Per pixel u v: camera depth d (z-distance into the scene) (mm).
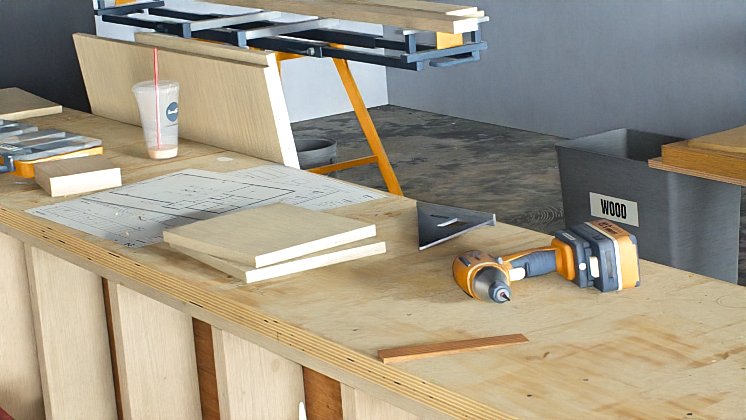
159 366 3054
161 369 3057
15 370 3723
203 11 8666
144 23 6963
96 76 4126
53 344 3347
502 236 2805
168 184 3369
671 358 2166
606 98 7871
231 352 2688
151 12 7385
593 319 2343
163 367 3059
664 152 3987
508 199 7052
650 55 7569
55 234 3088
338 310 2471
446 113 8951
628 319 2333
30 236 3277
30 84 9188
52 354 3350
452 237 2806
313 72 9091
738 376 2084
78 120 4154
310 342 2380
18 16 9144
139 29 8482
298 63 9030
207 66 3615
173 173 3466
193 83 3699
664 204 4676
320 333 2371
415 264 2680
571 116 8105
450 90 8881
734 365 2123
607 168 4842
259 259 2659
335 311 2467
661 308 2369
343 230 2774
